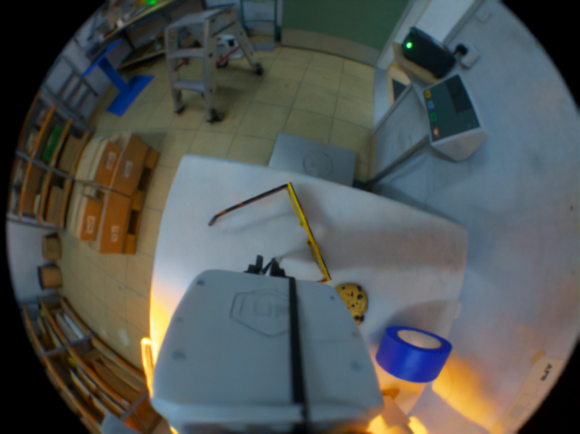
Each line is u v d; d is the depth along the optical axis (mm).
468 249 352
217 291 90
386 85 1375
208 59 677
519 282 172
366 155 1236
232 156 1133
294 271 262
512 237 216
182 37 951
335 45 1225
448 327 278
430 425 185
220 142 1136
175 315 63
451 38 295
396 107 890
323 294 113
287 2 751
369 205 286
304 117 1222
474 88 295
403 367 167
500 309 201
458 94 291
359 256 274
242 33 721
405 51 410
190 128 1125
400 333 244
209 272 108
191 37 1018
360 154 1231
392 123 939
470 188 370
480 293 275
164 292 234
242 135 1158
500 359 139
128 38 675
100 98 957
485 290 263
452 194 445
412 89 701
